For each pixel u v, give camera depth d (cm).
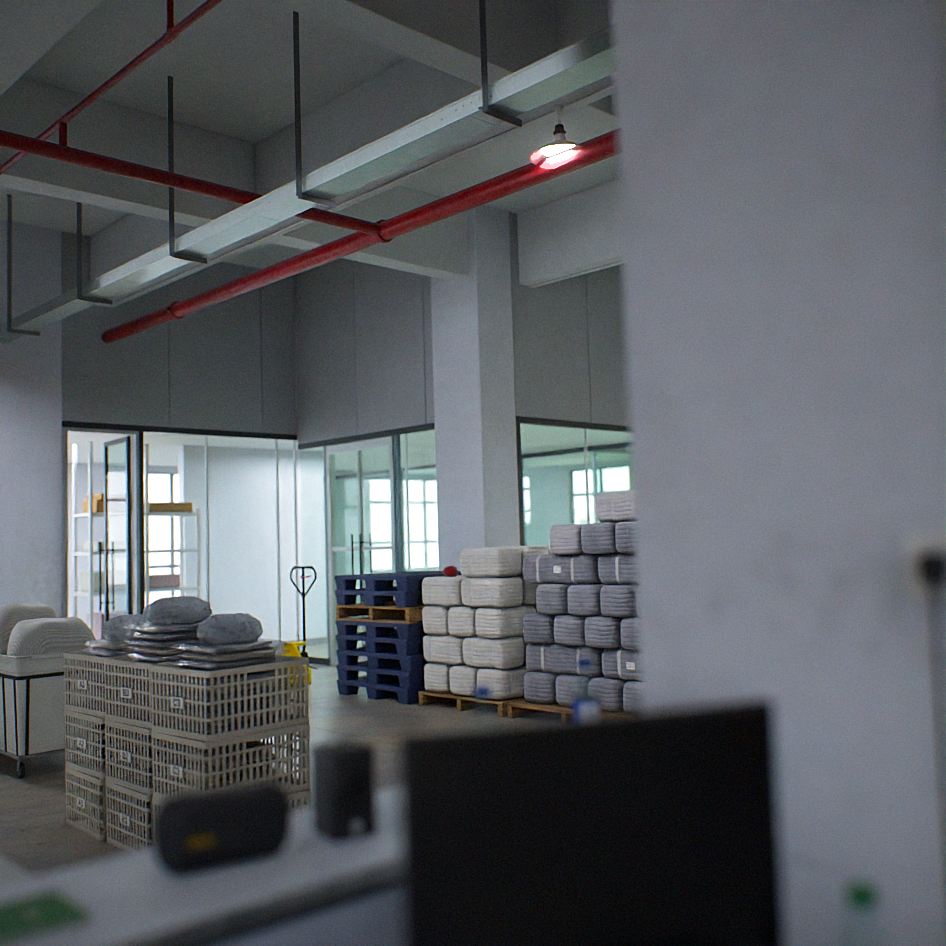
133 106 781.4
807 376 153.4
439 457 1050.8
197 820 162.6
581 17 600.3
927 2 141.9
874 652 144.8
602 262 988.9
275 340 1253.9
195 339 1177.6
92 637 689.8
